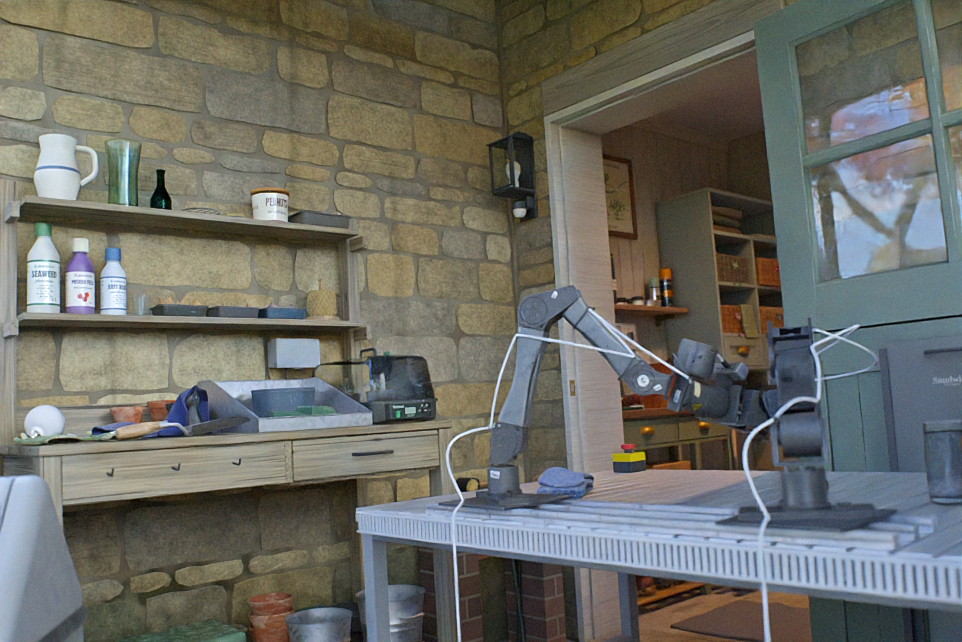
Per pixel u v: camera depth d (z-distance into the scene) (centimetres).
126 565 235.8
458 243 329.5
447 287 323.6
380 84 314.3
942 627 202.3
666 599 371.6
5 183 219.2
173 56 263.1
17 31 232.8
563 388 323.9
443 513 167.8
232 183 271.0
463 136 338.7
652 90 301.0
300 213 269.6
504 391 337.0
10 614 102.7
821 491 117.5
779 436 122.3
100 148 244.6
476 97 346.0
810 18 233.8
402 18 325.7
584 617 312.9
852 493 160.1
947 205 202.4
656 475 224.4
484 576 319.7
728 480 199.7
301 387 239.7
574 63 324.9
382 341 301.7
